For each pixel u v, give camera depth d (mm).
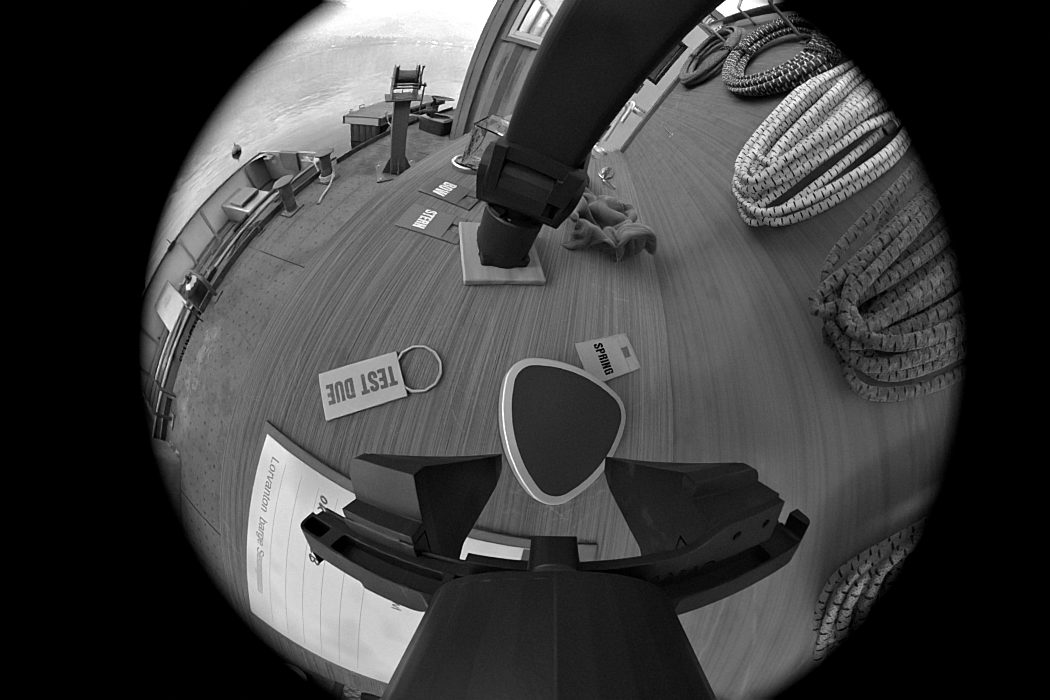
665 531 58
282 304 124
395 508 51
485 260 220
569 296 277
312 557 66
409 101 754
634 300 335
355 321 160
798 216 129
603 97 69
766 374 174
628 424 242
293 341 124
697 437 230
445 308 204
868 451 55
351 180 1027
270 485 71
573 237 314
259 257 579
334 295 156
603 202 336
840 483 69
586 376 202
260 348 102
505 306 233
